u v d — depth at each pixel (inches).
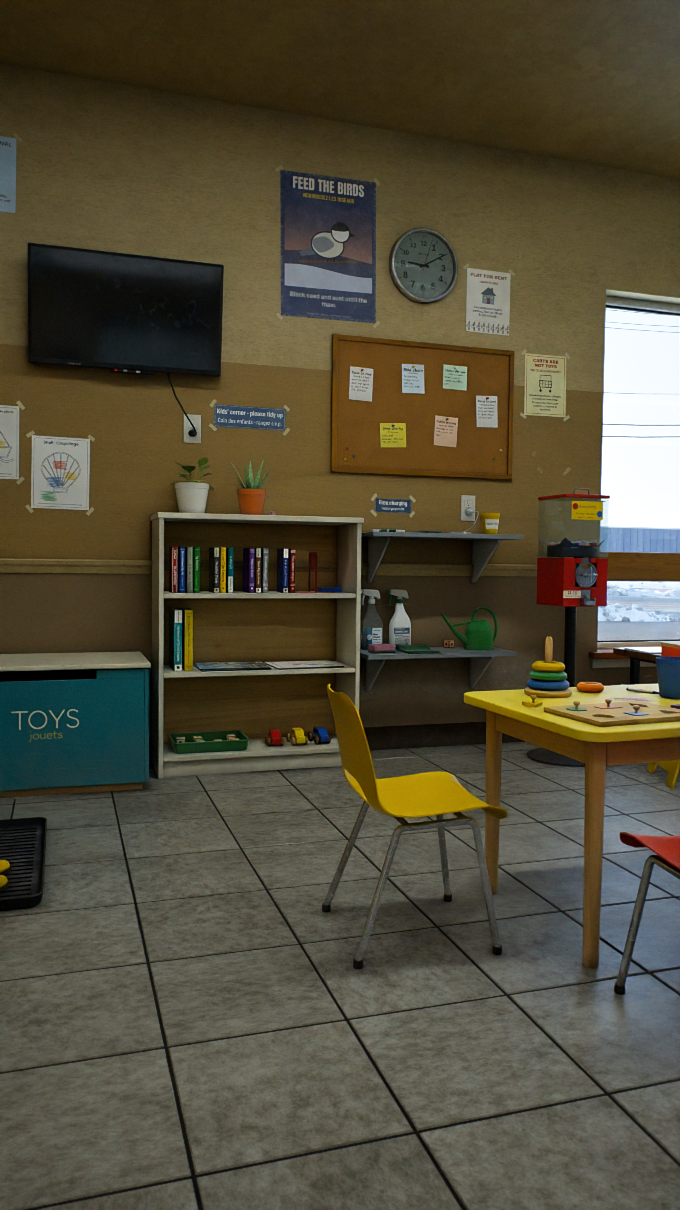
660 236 163.35
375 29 118.95
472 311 152.53
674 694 83.74
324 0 112.94
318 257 143.83
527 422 156.77
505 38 120.65
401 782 81.19
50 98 130.44
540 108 139.06
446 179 150.00
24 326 130.78
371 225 146.29
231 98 137.14
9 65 128.55
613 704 77.42
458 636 148.43
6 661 121.19
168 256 136.63
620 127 144.80
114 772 121.11
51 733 118.36
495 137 148.69
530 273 155.61
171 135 135.93
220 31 119.81
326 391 145.29
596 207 159.00
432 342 150.58
